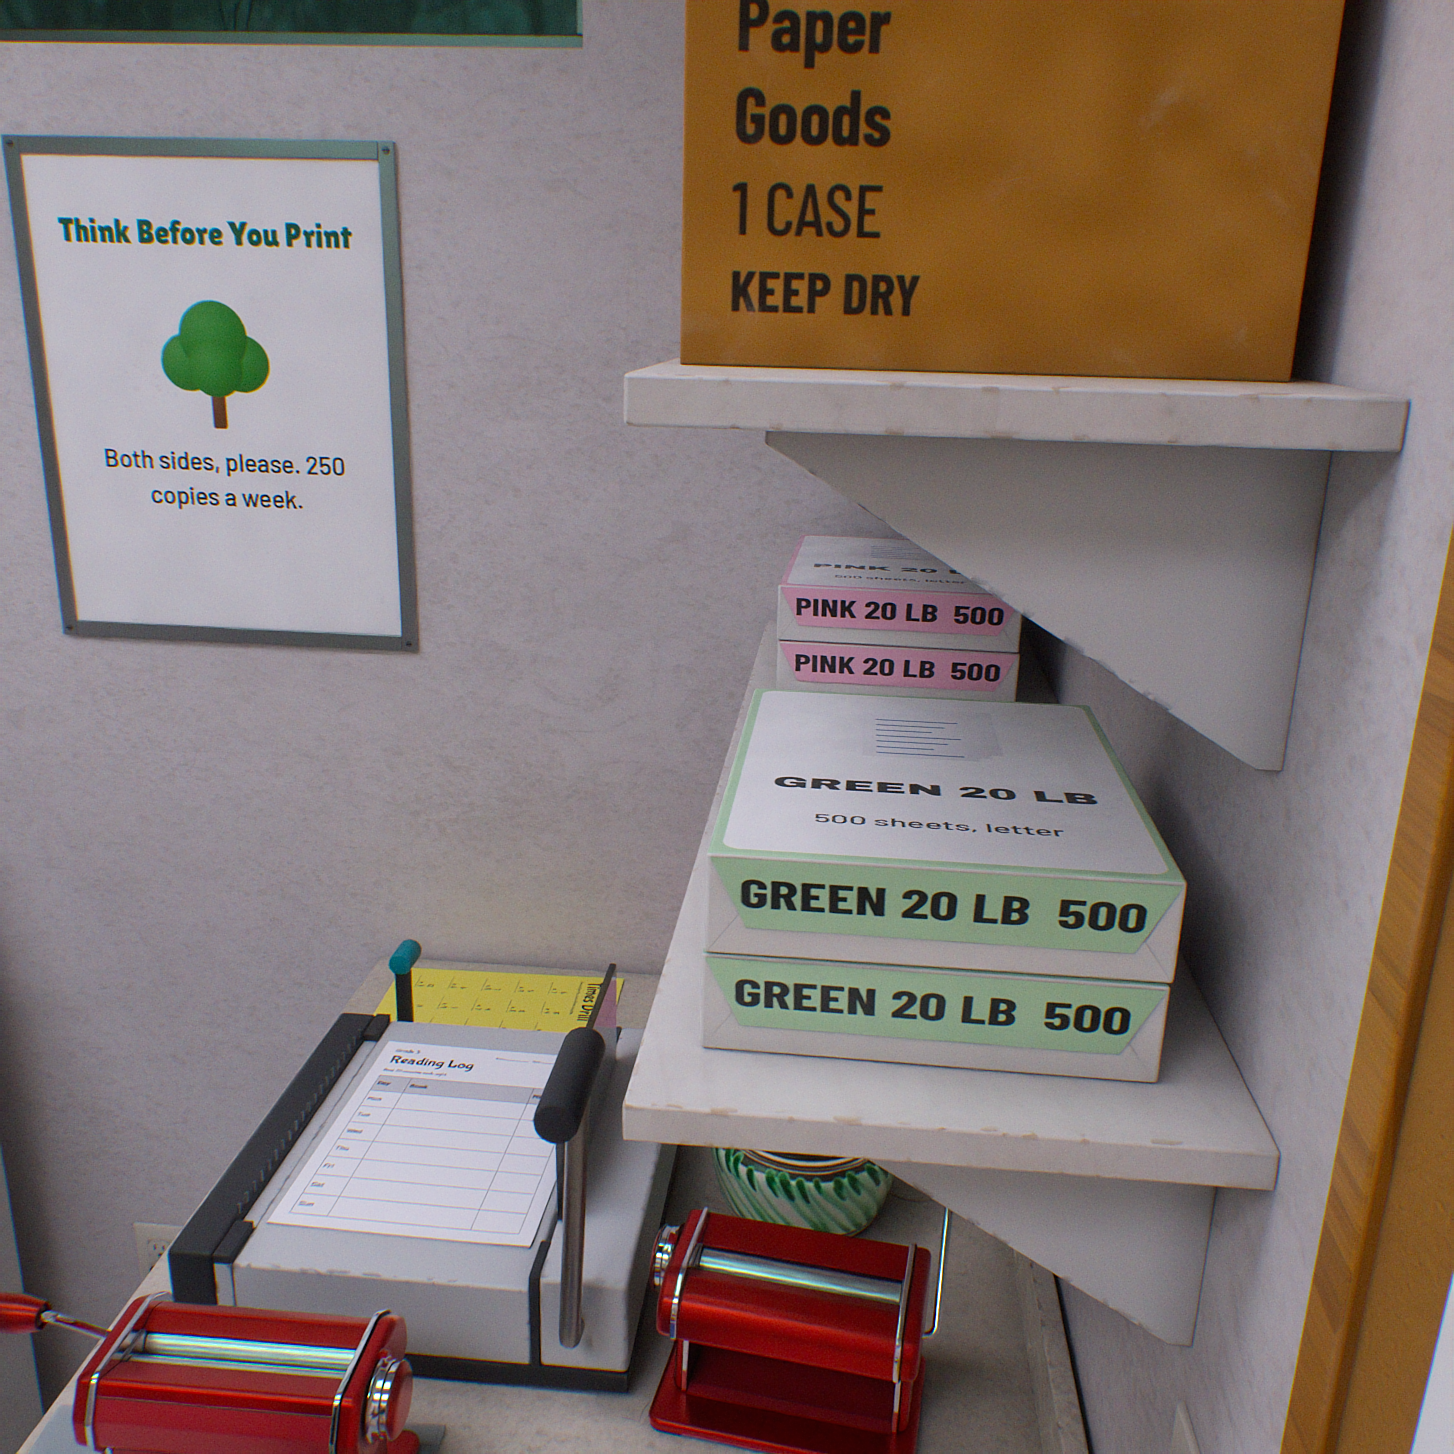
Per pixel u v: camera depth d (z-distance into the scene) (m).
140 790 1.686
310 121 1.433
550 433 1.507
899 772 0.735
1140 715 0.907
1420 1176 0.424
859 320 0.575
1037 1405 1.028
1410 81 0.507
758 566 1.530
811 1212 1.175
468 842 1.665
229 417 1.532
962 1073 0.640
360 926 1.714
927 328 0.575
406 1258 1.043
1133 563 0.590
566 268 1.453
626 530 1.531
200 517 1.570
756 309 0.576
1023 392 0.502
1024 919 0.616
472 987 1.639
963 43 0.541
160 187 1.464
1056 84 0.544
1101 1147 0.593
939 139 0.553
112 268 1.494
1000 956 0.624
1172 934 0.613
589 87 1.398
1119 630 0.599
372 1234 1.069
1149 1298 0.700
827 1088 0.625
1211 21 0.534
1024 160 0.553
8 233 1.497
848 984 0.635
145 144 1.449
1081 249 0.562
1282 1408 0.569
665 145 1.407
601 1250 1.041
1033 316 0.571
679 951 0.752
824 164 0.558
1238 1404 0.627
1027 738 0.799
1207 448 0.573
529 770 1.629
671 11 1.369
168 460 1.553
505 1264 1.040
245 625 1.604
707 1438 0.997
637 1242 1.054
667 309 1.456
